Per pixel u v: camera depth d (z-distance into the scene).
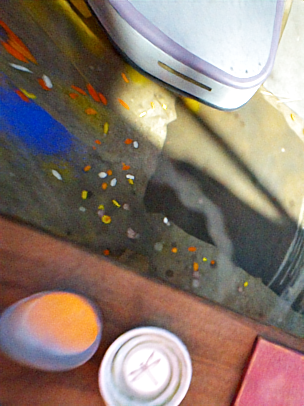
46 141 0.821
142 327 0.319
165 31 0.681
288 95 1.098
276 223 1.174
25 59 0.799
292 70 1.085
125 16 0.659
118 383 0.327
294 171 1.167
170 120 0.937
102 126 0.859
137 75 0.875
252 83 0.793
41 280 0.285
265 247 1.171
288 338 0.432
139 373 0.337
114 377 0.323
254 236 1.142
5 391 0.293
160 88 0.906
